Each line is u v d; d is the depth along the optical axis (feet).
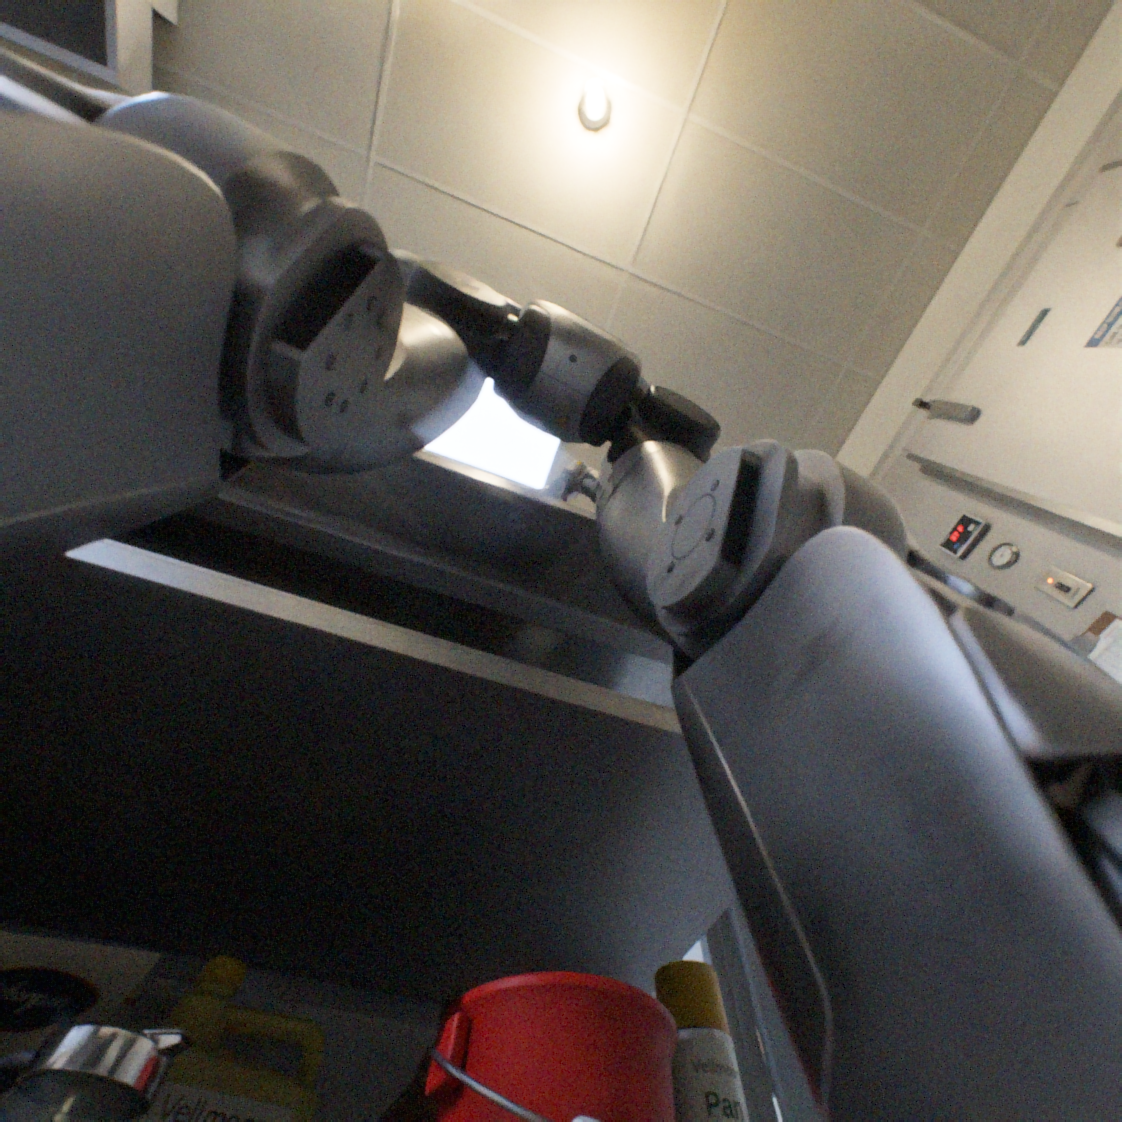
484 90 6.499
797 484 0.544
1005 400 4.975
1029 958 0.203
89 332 0.283
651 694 3.064
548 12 6.167
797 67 6.375
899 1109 0.224
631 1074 0.920
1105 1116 0.172
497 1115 0.853
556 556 2.648
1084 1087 0.179
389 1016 2.255
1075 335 4.492
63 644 1.445
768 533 0.517
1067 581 4.141
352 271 0.521
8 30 5.623
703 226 7.141
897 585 0.345
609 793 1.707
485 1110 0.867
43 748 1.633
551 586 2.730
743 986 6.692
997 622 0.294
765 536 0.520
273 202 0.433
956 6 6.114
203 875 1.932
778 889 0.327
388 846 1.844
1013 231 6.424
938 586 0.399
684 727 0.531
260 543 2.628
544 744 1.607
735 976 6.771
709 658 0.536
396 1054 2.323
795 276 7.409
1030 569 4.483
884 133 6.661
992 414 5.068
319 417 0.530
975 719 0.258
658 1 6.115
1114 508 3.741
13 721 1.581
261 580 2.728
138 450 0.361
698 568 0.567
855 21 6.181
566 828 1.791
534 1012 0.967
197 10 6.184
